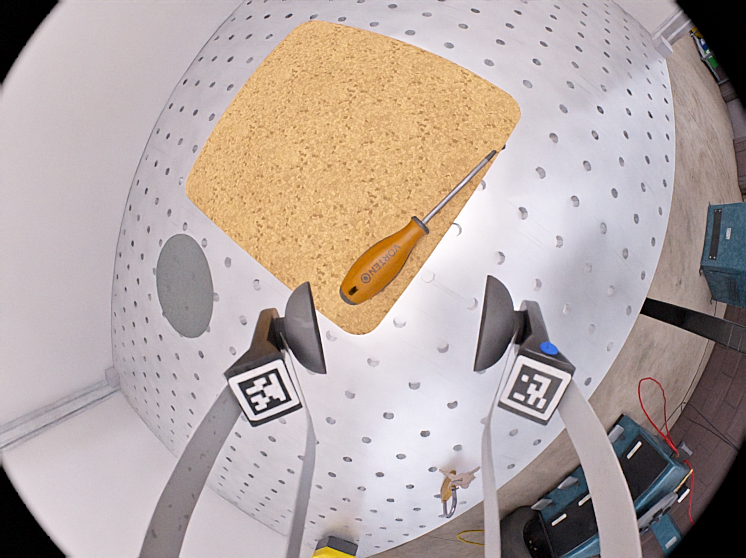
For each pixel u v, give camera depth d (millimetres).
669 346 662
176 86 262
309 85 218
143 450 316
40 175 99
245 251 255
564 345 201
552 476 891
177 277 283
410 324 230
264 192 240
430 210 212
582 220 185
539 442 215
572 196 189
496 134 191
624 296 179
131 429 336
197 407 309
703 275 528
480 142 196
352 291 215
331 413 257
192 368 298
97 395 302
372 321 232
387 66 201
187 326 288
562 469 875
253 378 64
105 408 315
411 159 210
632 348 750
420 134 205
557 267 197
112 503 138
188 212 269
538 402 55
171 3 120
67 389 221
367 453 256
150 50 163
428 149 206
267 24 221
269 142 233
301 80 219
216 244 263
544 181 191
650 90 116
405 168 212
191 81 254
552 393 52
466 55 186
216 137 246
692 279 576
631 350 752
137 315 321
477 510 1004
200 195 258
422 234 193
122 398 383
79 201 198
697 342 558
